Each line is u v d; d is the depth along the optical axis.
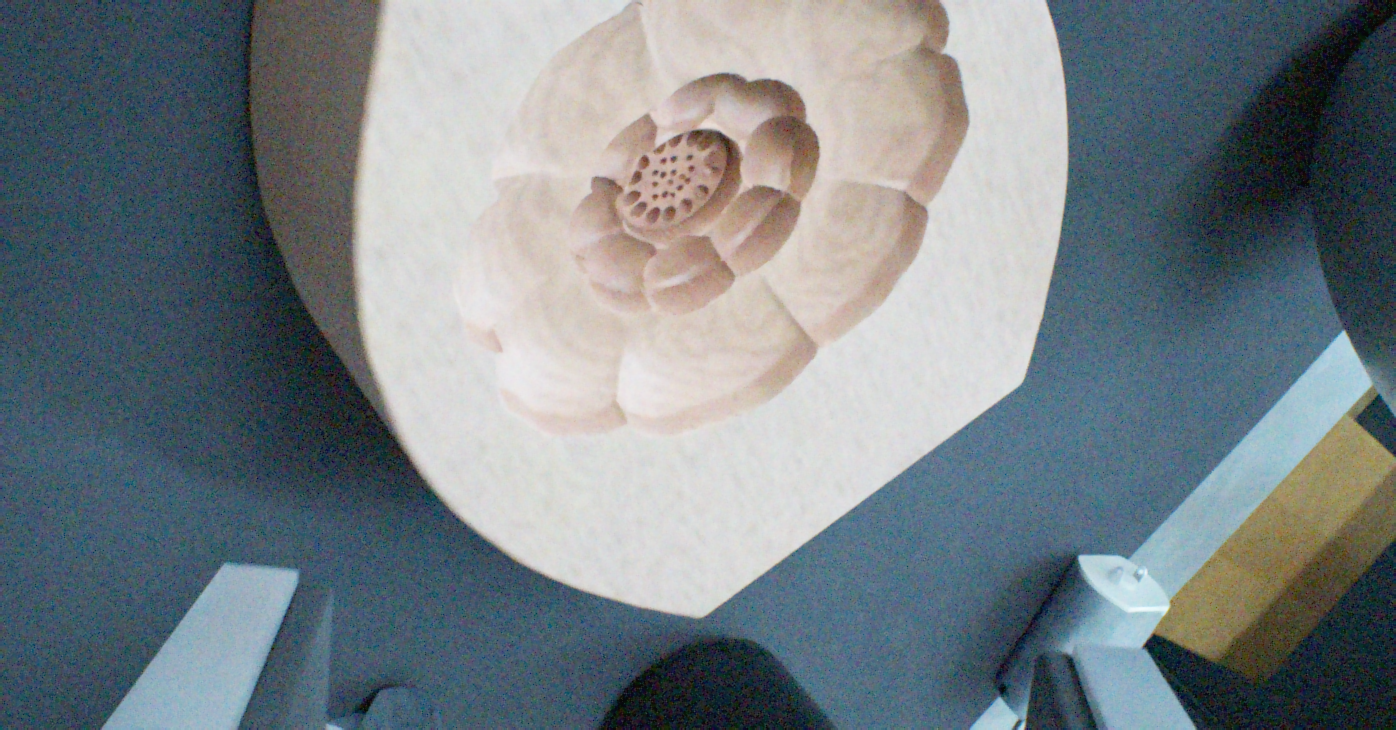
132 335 0.264
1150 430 0.407
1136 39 0.335
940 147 0.276
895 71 0.268
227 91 0.250
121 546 0.284
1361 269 0.344
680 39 0.248
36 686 0.290
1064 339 0.375
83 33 0.235
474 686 0.343
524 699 0.353
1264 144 0.372
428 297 0.242
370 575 0.314
